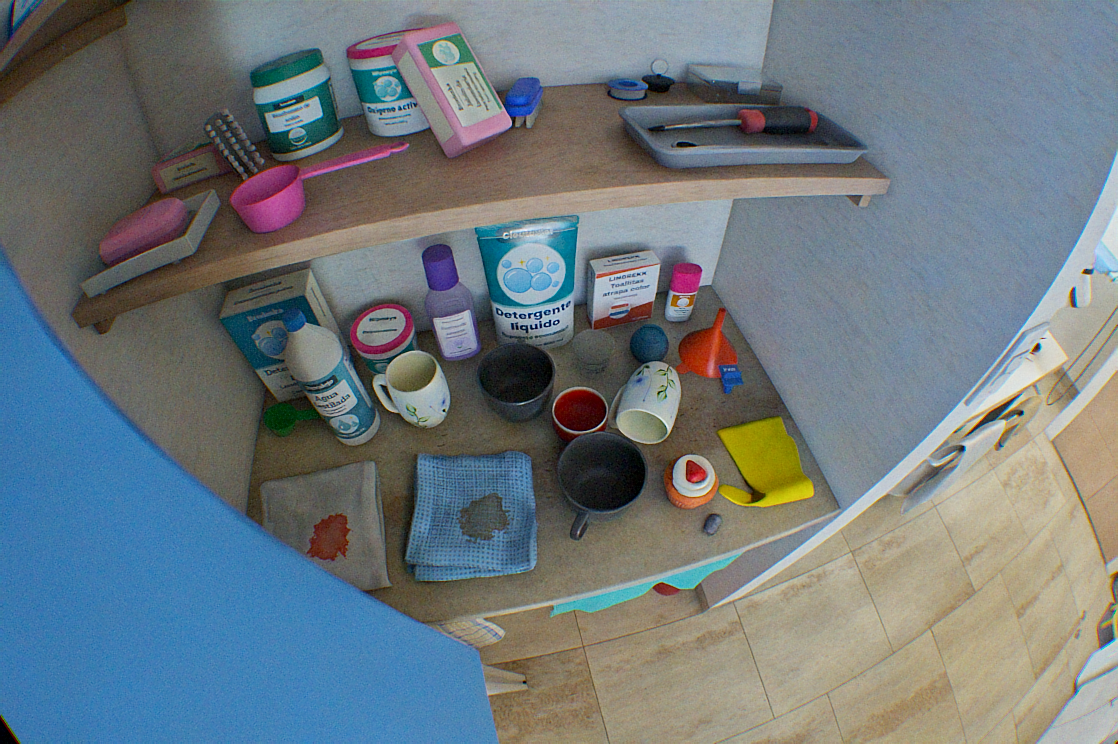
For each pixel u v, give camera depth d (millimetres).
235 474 588
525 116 472
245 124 474
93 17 209
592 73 555
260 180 348
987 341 331
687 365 778
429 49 346
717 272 888
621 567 561
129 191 387
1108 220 202
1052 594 1023
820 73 471
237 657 97
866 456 538
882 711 946
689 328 840
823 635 1157
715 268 893
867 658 1080
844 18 393
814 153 400
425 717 237
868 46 378
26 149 184
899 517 1396
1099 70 118
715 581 1131
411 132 453
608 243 788
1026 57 194
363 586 527
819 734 941
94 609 50
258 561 130
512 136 439
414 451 673
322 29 421
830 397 606
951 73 287
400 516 604
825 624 1180
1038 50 177
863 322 516
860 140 421
